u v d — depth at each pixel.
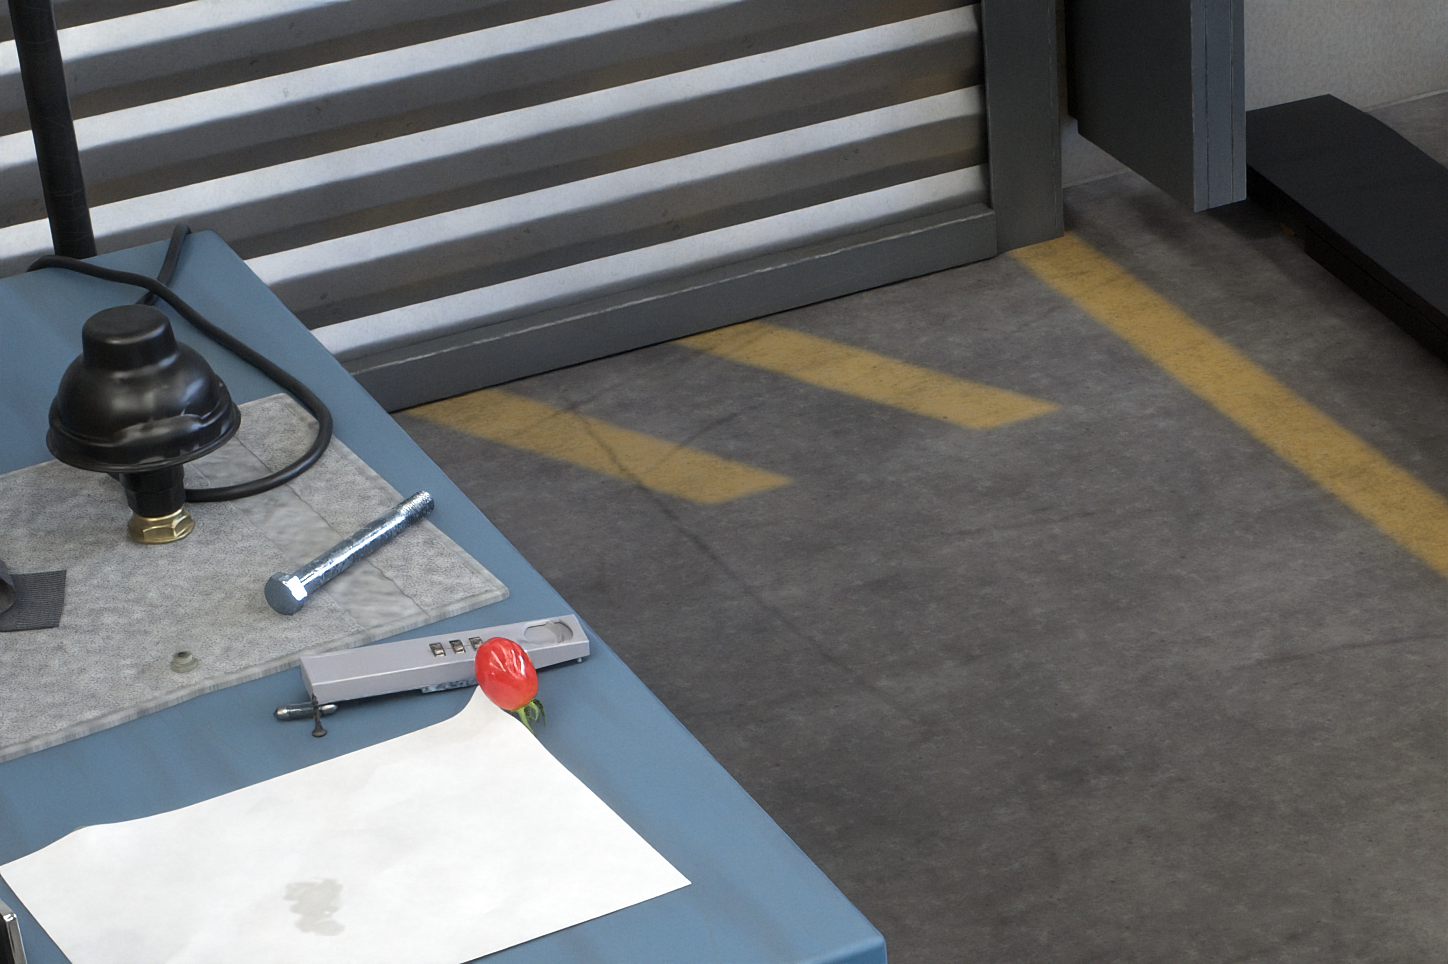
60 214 2.707
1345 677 3.414
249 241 3.775
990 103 4.060
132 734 2.157
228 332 2.569
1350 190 4.032
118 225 3.708
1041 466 3.756
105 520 2.353
